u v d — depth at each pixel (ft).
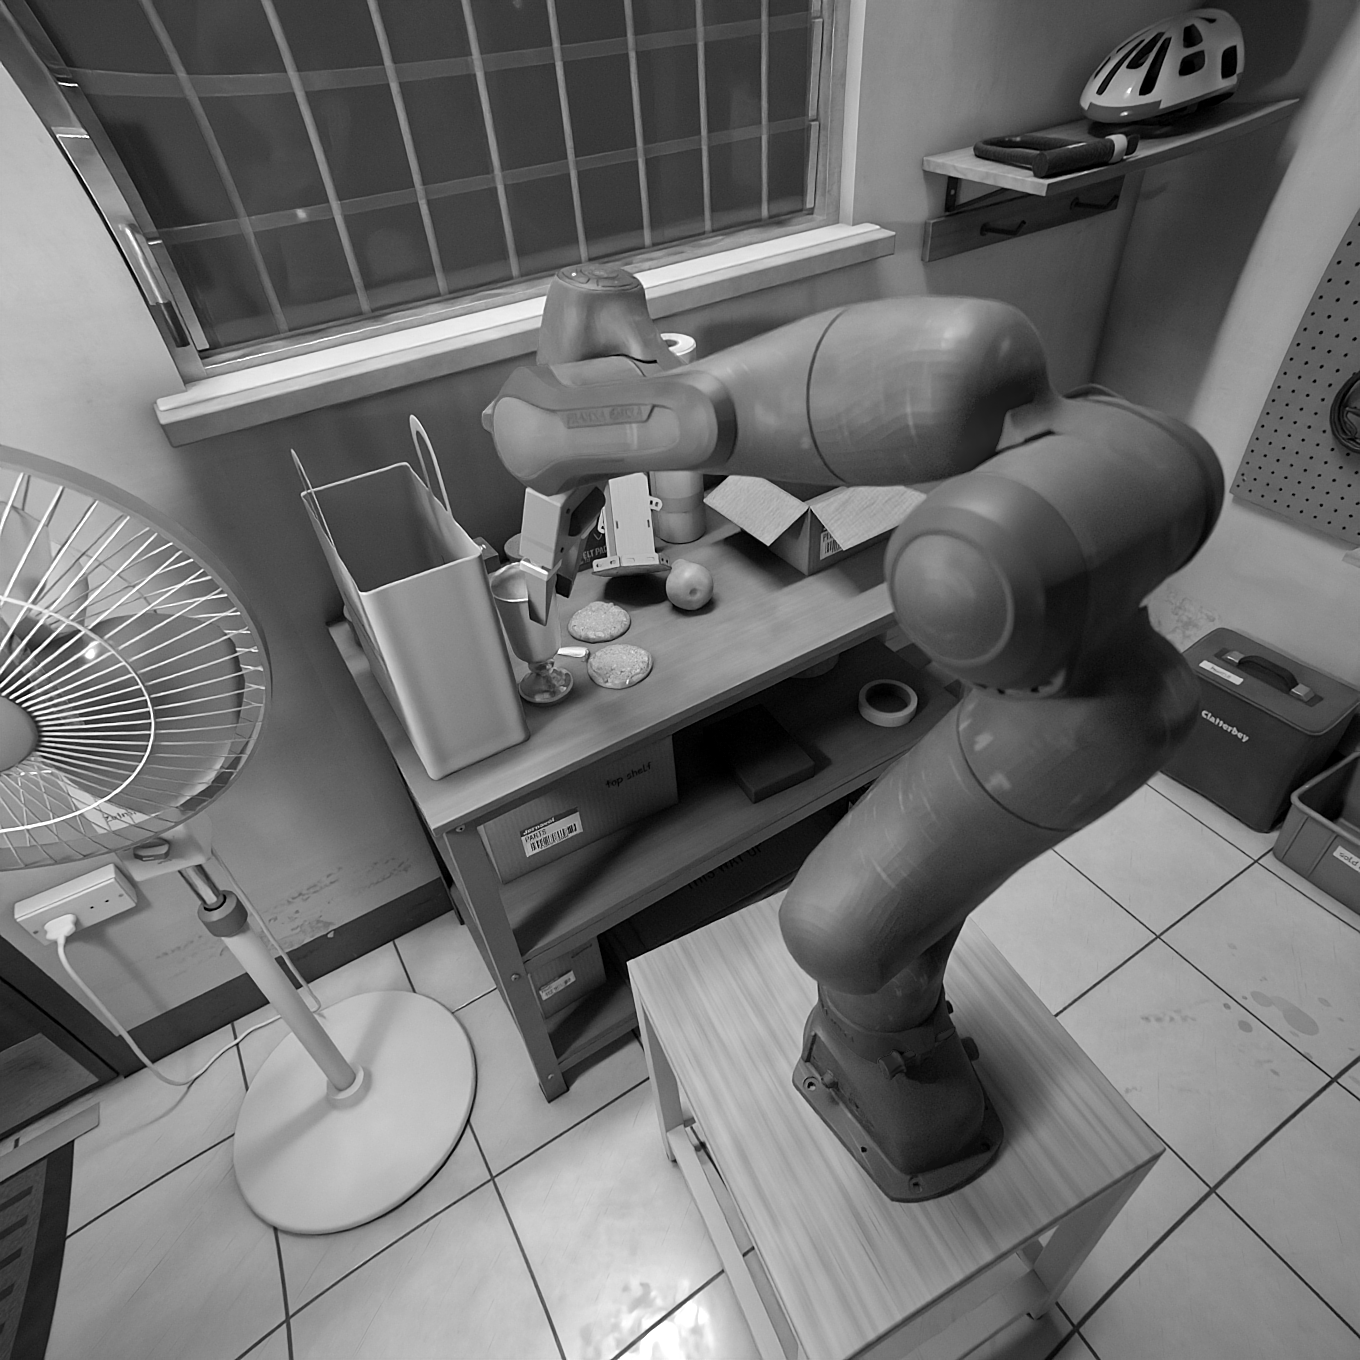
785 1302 2.517
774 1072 3.015
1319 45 4.756
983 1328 3.595
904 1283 2.535
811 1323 2.477
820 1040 2.818
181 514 3.567
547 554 2.901
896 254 4.820
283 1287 4.241
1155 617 6.751
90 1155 4.764
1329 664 5.746
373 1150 4.540
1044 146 4.452
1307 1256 4.172
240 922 3.629
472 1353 3.992
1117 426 1.531
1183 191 5.393
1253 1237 4.204
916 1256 2.583
